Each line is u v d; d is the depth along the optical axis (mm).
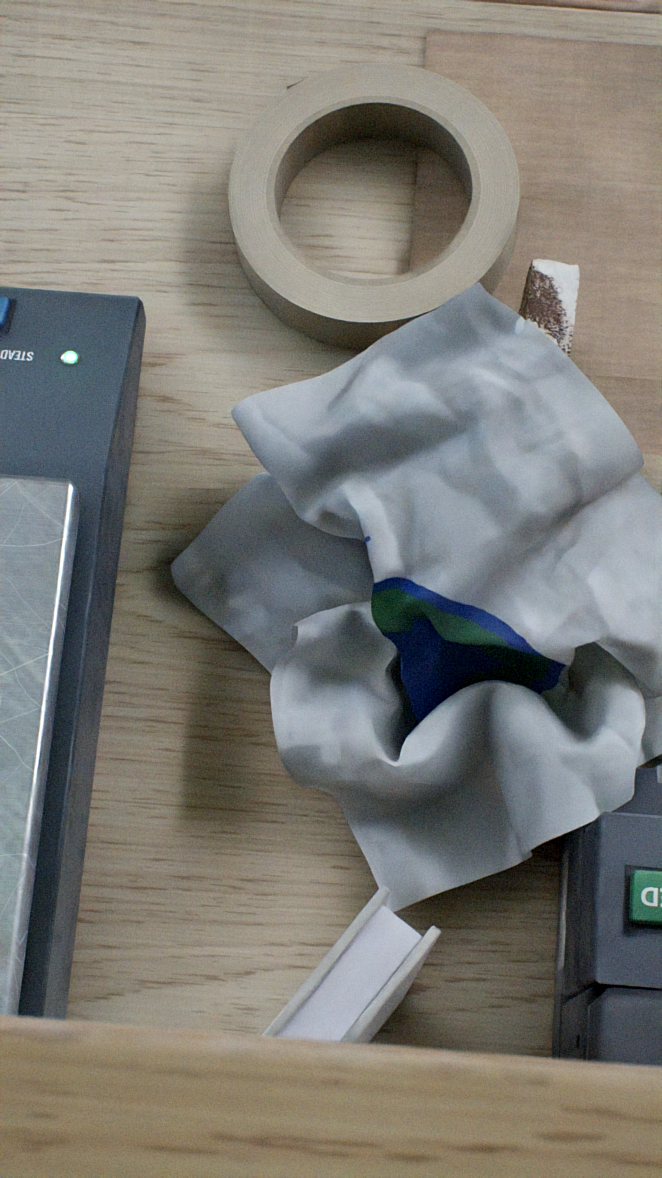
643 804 609
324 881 663
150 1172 195
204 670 684
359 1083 197
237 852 665
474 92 749
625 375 714
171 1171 195
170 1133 196
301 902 660
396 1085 197
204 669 684
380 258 733
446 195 735
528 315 622
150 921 658
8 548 610
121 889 661
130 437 693
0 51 758
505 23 763
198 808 670
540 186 737
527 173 738
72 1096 197
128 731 678
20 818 585
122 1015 649
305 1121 196
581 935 584
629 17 765
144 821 668
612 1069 199
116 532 674
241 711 680
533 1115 197
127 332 681
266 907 660
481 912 660
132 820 668
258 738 677
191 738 677
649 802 609
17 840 583
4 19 762
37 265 731
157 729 678
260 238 706
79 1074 198
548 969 654
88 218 737
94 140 747
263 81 755
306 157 737
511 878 663
